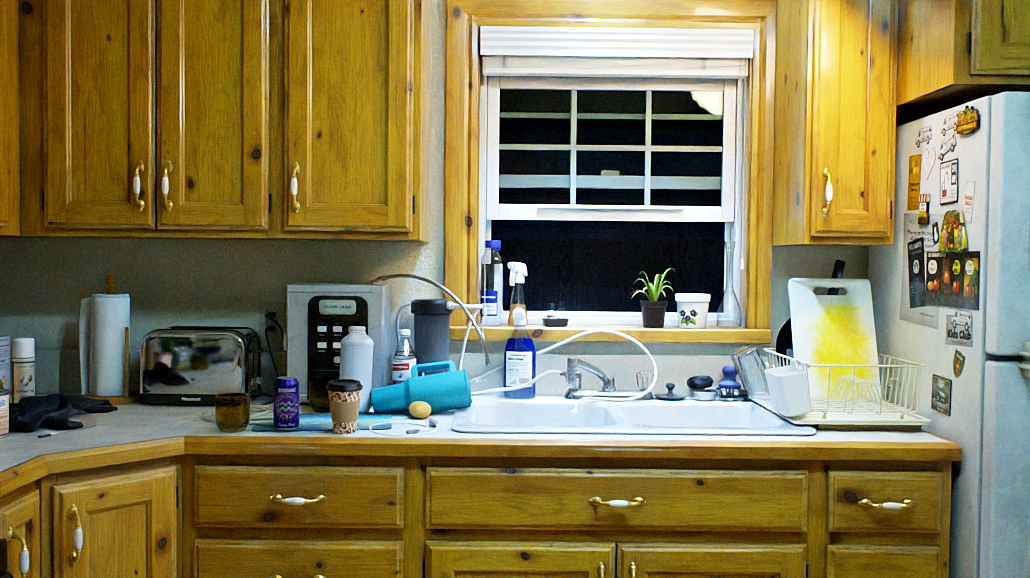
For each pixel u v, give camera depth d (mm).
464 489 2095
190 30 2364
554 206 2764
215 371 2497
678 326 2777
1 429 2048
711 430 2165
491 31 2646
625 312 2845
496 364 2700
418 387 2380
